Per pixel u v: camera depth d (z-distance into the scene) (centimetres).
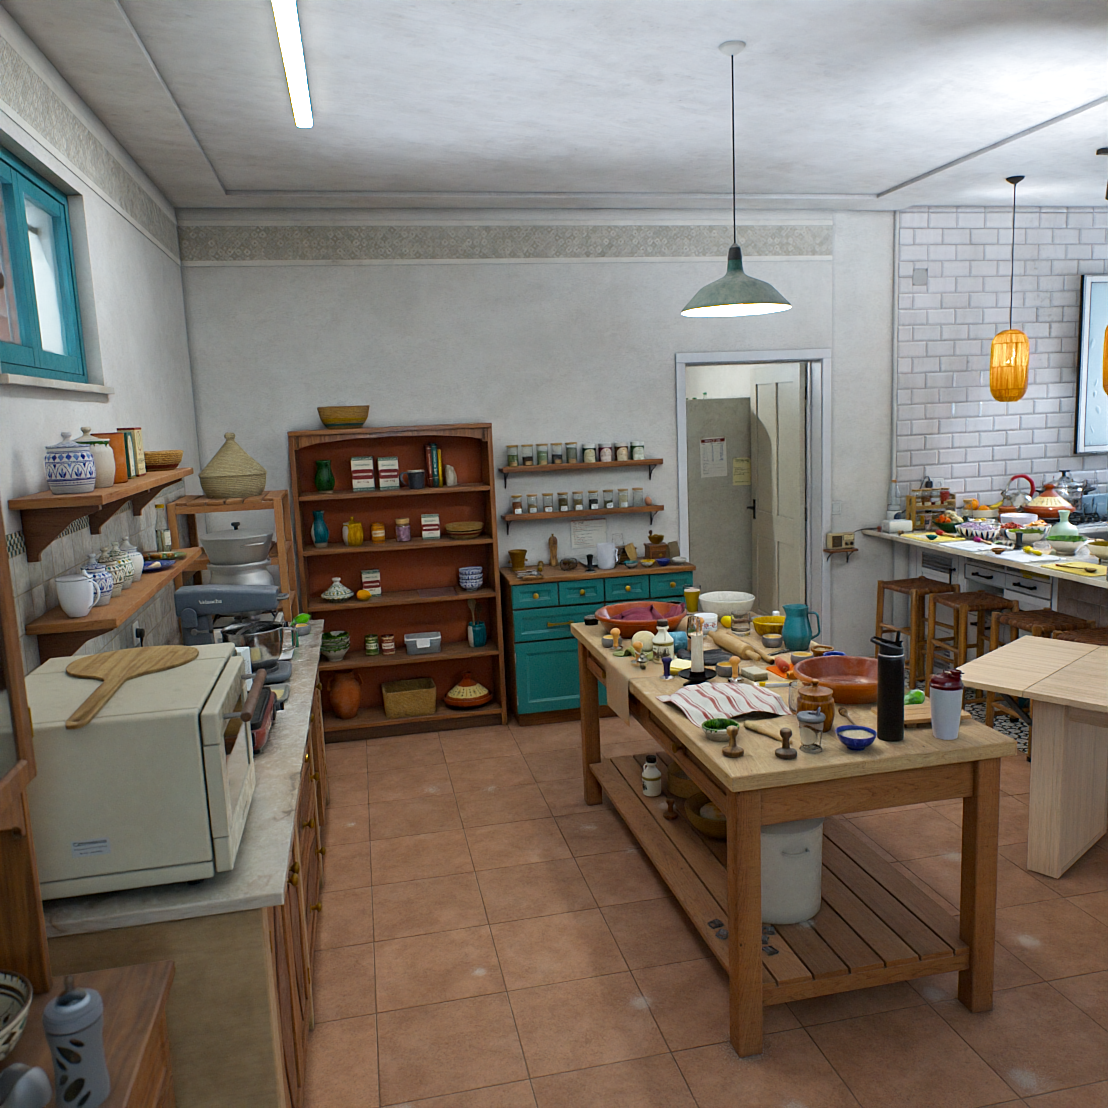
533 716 544.2
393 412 539.9
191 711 183.8
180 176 437.9
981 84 362.5
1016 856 368.0
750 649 353.6
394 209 524.5
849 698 296.5
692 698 302.3
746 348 579.3
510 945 321.4
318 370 528.0
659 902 345.1
